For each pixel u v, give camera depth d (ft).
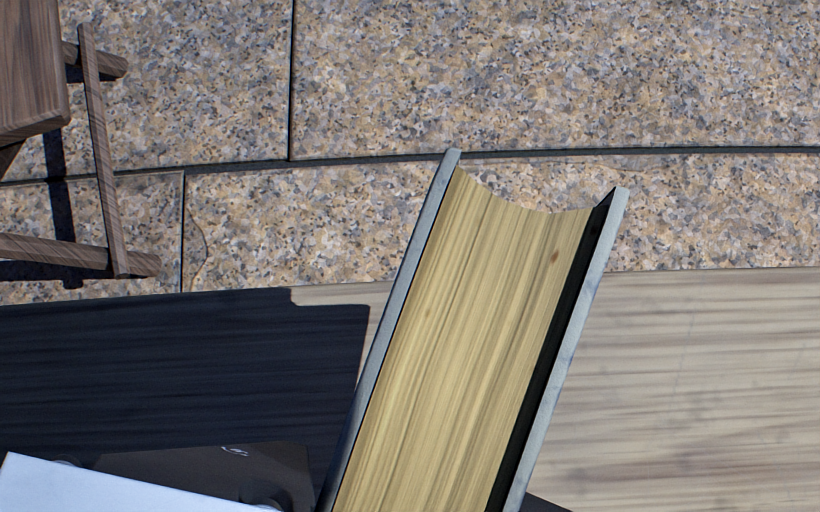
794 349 1.607
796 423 1.591
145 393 1.499
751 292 1.613
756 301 1.612
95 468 0.564
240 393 1.514
